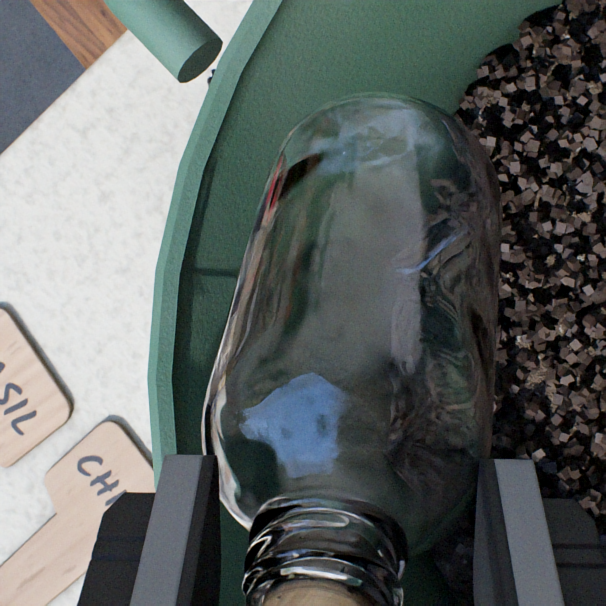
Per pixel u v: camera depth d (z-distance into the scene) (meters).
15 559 0.506
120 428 0.494
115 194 0.497
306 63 0.287
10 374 0.505
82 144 0.500
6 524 0.510
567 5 0.334
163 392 0.277
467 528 0.337
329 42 0.289
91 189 0.499
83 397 0.501
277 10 0.271
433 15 0.310
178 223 0.275
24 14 1.454
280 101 0.287
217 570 0.195
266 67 0.278
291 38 0.279
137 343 0.495
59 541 0.501
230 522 0.289
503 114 0.337
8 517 0.510
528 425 0.339
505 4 0.325
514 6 0.328
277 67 0.280
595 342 0.334
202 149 0.274
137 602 0.161
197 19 0.285
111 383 0.498
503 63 0.338
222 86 0.272
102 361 0.499
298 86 0.289
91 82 0.499
